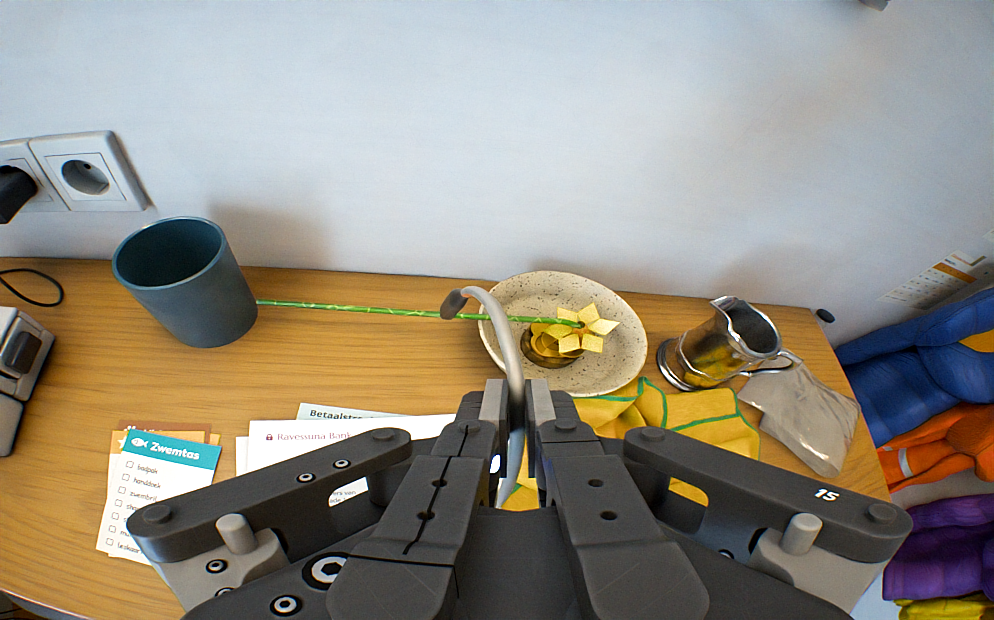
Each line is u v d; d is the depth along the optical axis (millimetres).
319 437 247
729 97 196
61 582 135
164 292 196
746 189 271
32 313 239
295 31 149
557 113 211
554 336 300
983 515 312
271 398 260
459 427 89
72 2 95
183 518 50
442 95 196
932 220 297
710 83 188
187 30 135
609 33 163
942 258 365
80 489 181
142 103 167
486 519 58
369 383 285
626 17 153
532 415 100
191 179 229
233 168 226
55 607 121
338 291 327
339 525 75
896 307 496
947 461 409
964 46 122
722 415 321
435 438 94
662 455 74
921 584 312
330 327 305
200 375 256
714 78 185
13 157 162
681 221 306
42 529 152
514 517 58
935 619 289
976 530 328
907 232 317
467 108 205
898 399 486
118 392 229
